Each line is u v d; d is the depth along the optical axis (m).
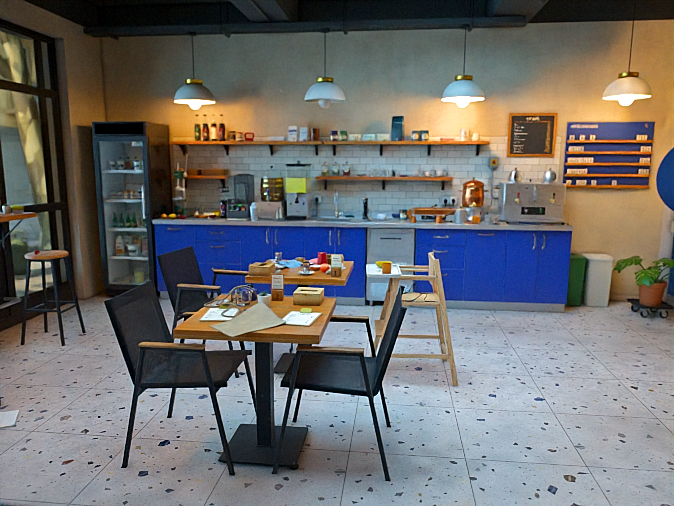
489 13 5.492
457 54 5.811
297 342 2.441
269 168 6.246
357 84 5.983
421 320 5.284
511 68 5.773
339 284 3.608
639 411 3.349
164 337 3.052
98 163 5.824
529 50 5.723
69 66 5.650
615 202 5.885
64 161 5.767
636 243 5.933
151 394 3.571
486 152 5.941
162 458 2.797
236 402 3.456
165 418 3.236
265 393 2.827
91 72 6.055
